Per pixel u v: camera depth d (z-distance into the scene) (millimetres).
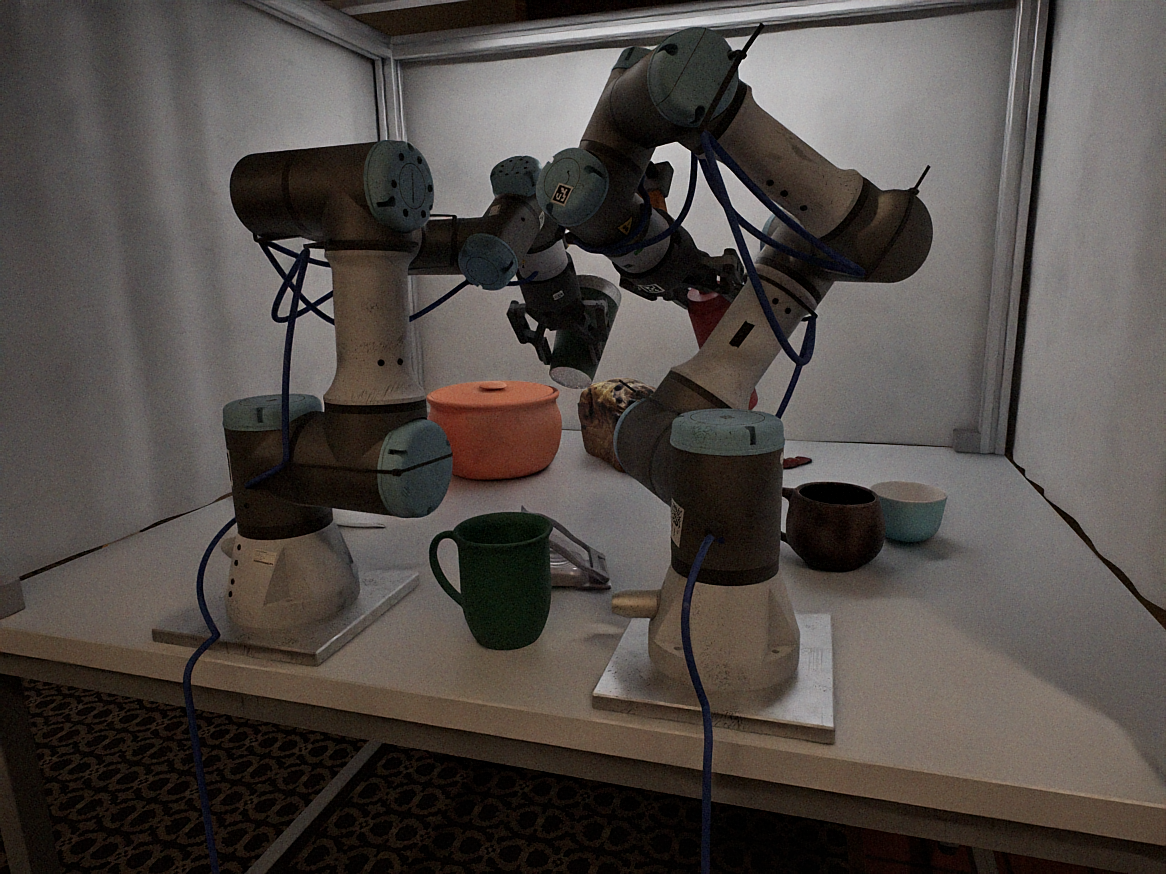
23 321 870
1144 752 531
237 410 692
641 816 1641
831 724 547
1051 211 1150
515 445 1197
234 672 679
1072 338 1016
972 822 527
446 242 838
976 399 1363
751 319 701
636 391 761
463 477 1240
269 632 702
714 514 582
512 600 668
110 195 970
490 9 1680
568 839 1579
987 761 526
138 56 991
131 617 770
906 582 818
